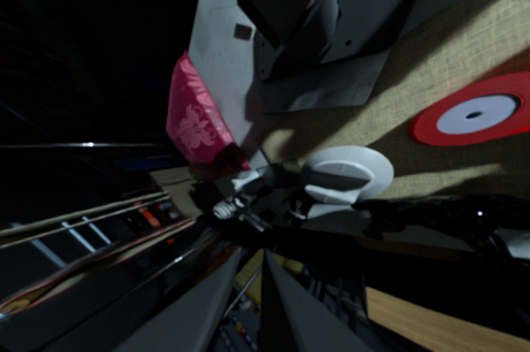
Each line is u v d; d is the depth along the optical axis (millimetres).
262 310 59
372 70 140
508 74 106
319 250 1529
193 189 2120
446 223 126
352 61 146
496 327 815
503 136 109
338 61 150
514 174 127
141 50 1257
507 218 115
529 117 99
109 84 1464
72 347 1172
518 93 97
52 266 1547
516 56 101
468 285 789
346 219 275
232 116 321
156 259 3967
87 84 1227
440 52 118
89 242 2472
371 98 160
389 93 149
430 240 201
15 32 888
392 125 161
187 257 3747
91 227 2922
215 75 288
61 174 2957
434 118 126
